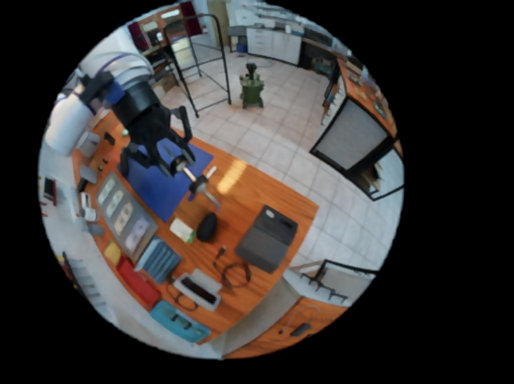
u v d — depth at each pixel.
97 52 0.059
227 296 0.309
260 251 0.283
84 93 0.060
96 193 0.527
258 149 1.344
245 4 1.026
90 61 0.062
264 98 1.629
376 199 0.814
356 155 0.806
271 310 0.318
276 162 1.265
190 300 0.313
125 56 0.093
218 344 0.253
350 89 0.472
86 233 0.413
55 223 0.231
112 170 0.539
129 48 0.093
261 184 0.426
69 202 0.430
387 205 0.777
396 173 0.831
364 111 0.470
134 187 0.493
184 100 1.850
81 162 0.676
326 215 0.998
